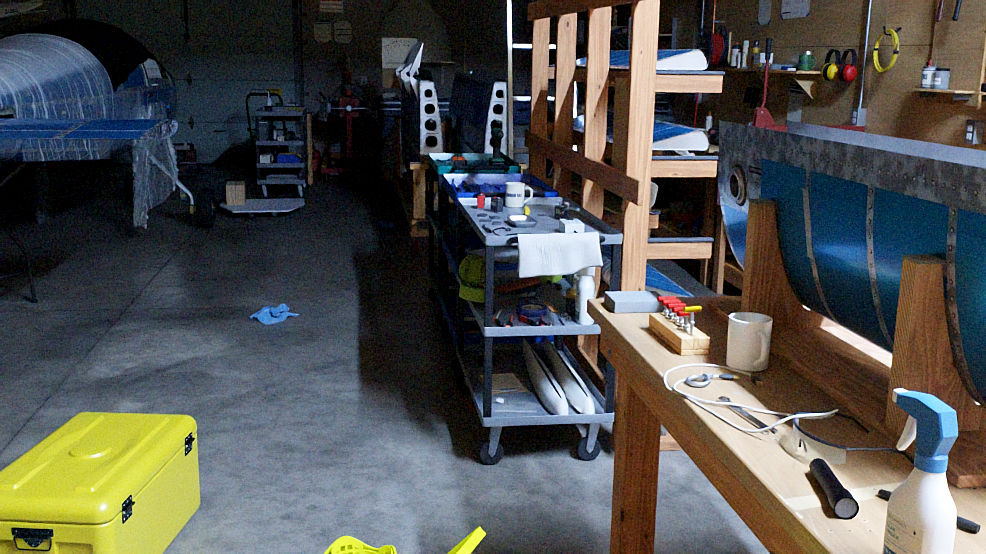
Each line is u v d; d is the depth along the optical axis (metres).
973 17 4.664
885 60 5.481
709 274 6.359
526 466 3.524
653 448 2.358
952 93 4.836
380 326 5.305
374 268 6.737
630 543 2.406
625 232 3.497
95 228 8.087
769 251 2.069
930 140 5.066
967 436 1.514
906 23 5.268
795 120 6.598
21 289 6.001
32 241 7.501
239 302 5.769
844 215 1.763
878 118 5.563
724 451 1.527
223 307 5.650
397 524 3.074
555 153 4.652
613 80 4.054
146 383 4.341
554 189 4.431
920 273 1.467
